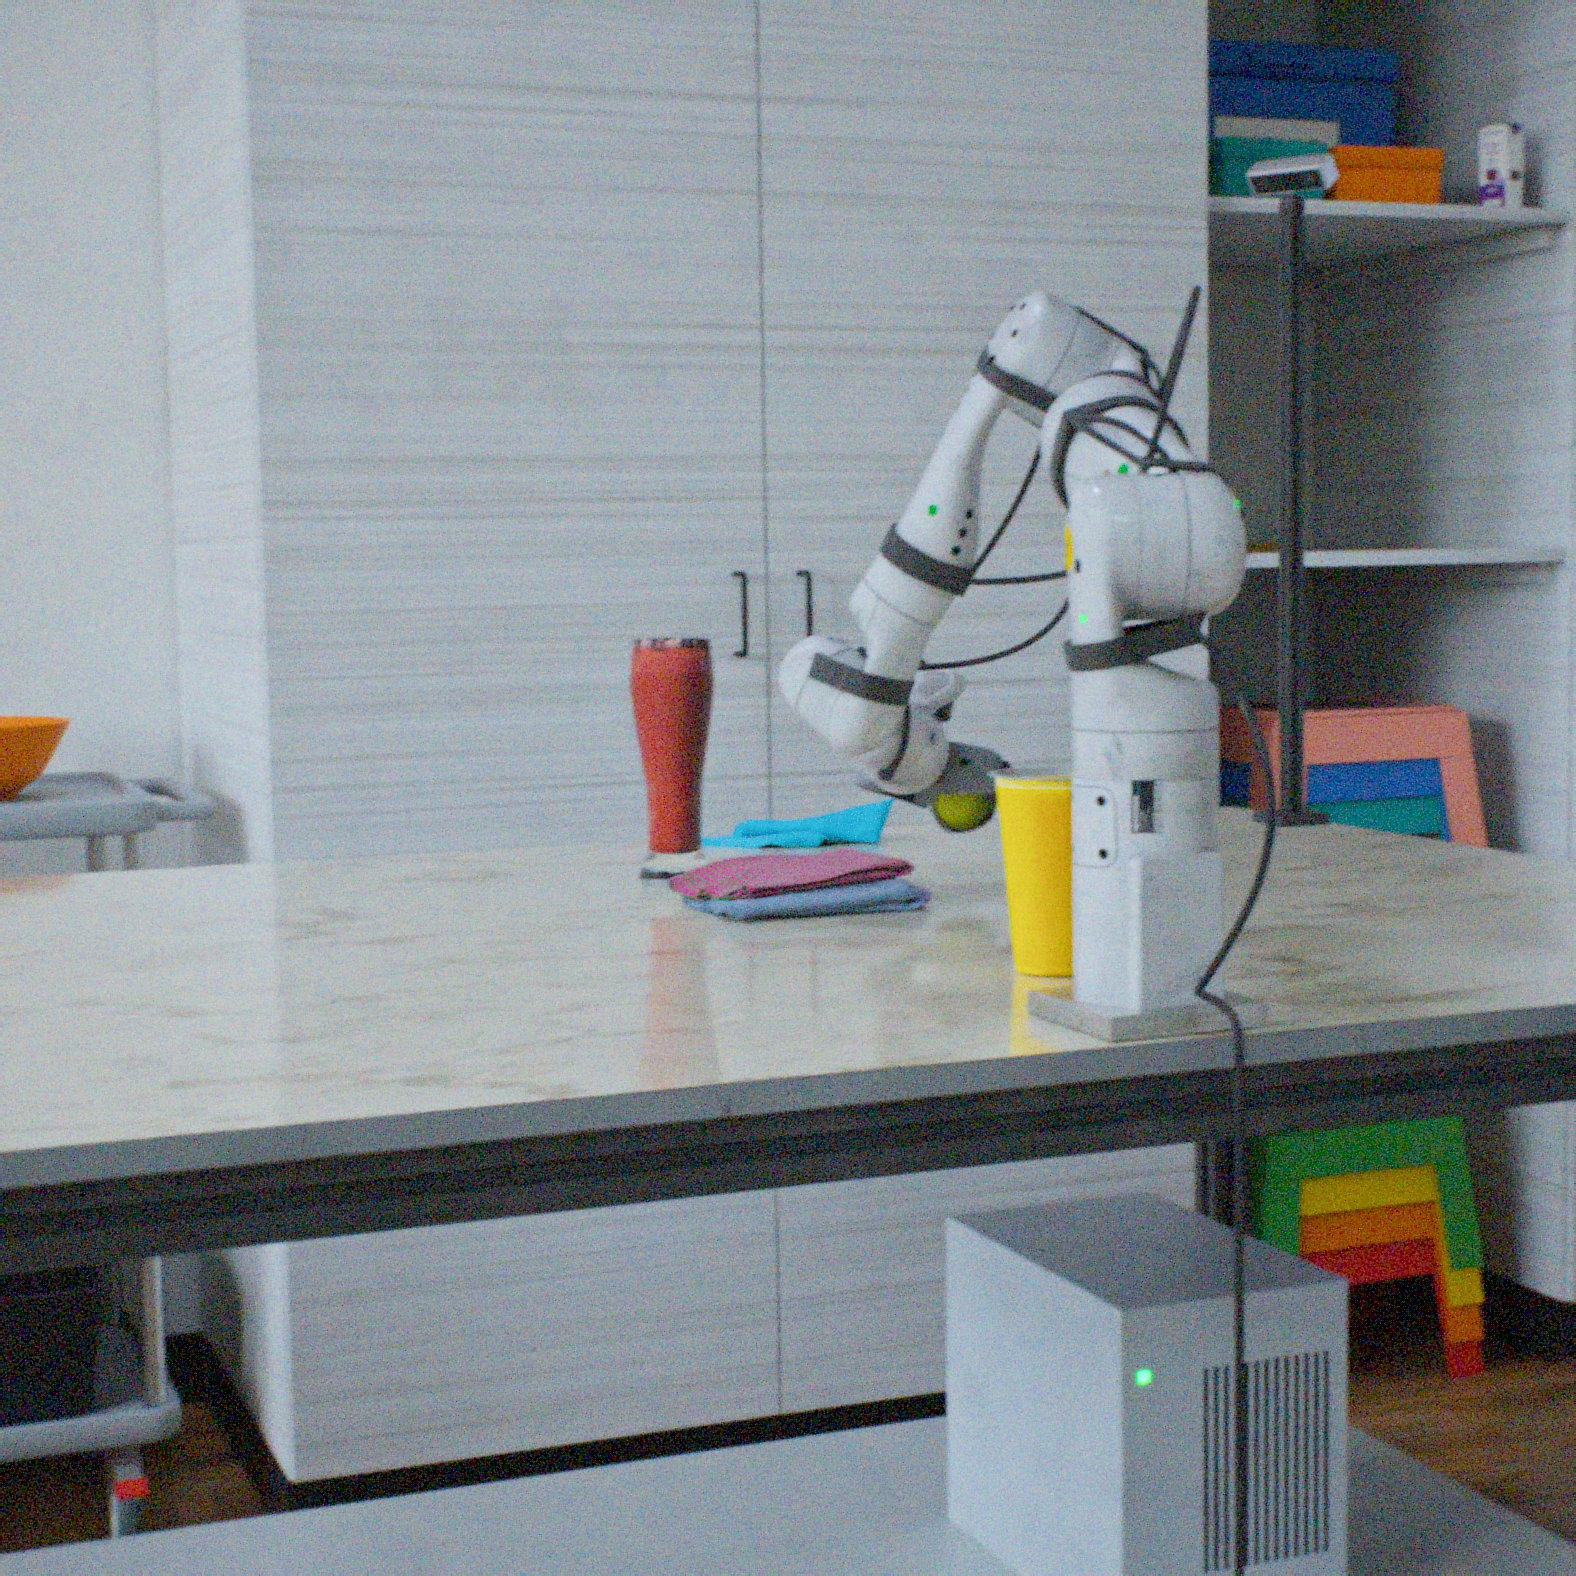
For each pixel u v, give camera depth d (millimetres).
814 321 3217
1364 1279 3694
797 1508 2628
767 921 2171
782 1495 2665
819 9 3187
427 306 3047
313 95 2981
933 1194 3369
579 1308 3212
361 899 2349
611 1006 1783
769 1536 2555
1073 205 3327
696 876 2291
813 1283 3320
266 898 2366
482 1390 3176
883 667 2101
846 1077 1551
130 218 3569
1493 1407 3615
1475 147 3819
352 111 2998
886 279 3246
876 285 3242
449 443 3069
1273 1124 1671
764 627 3226
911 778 2261
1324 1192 3662
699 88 3141
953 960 1954
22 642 3563
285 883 2471
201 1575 2481
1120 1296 2280
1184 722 1639
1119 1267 2371
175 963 2001
